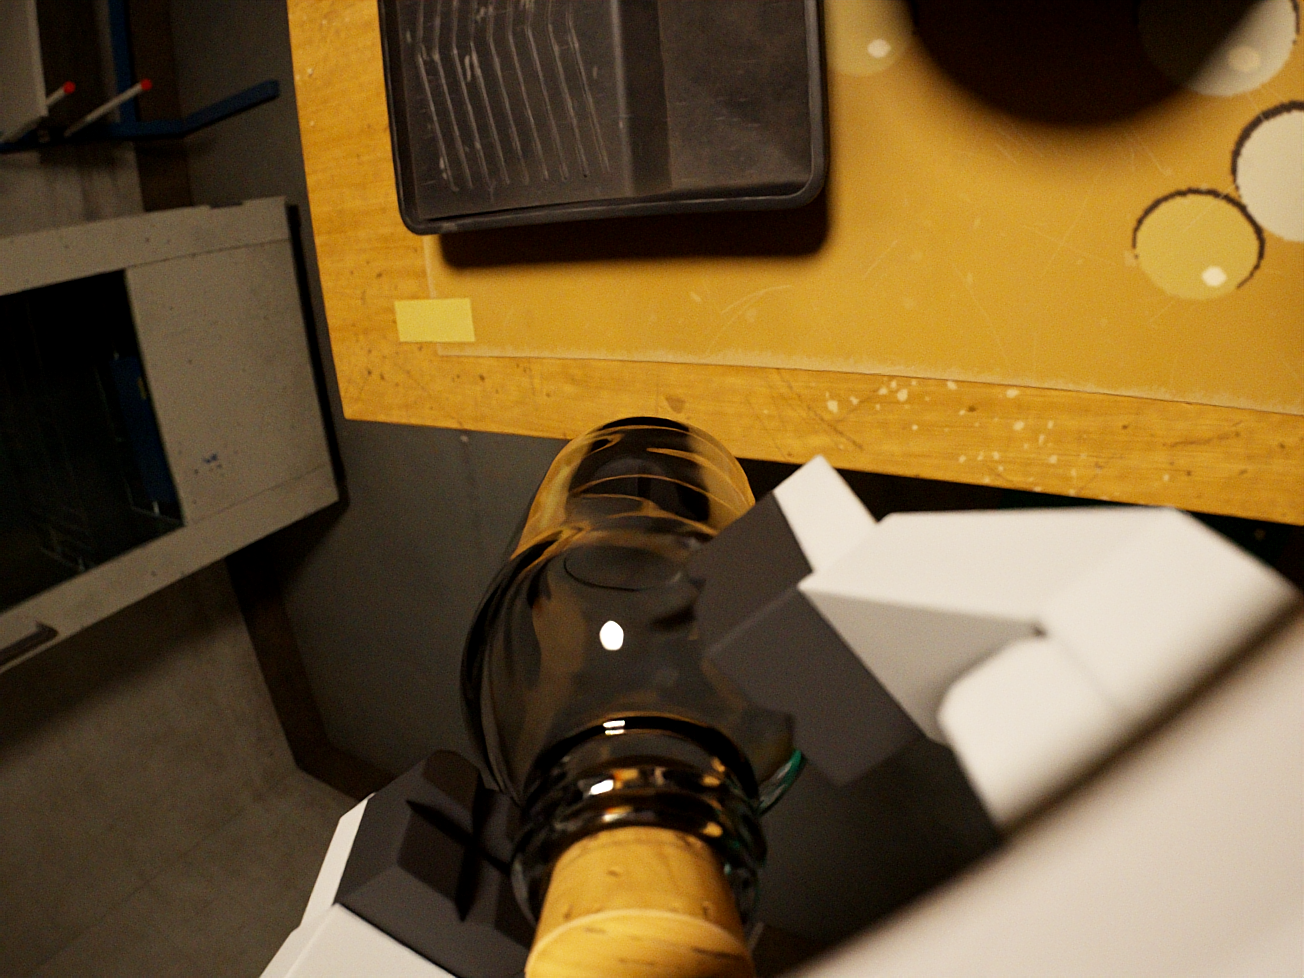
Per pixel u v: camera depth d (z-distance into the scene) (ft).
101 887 5.829
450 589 6.171
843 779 0.183
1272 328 0.733
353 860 0.205
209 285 4.682
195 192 6.077
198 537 4.866
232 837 6.967
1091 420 0.885
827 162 0.901
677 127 0.998
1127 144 0.746
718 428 1.152
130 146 5.475
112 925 5.743
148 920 5.854
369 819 0.220
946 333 0.936
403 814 0.207
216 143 5.709
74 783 5.629
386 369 1.454
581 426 1.274
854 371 1.015
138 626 6.197
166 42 5.516
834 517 0.168
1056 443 0.918
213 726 7.002
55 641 3.958
